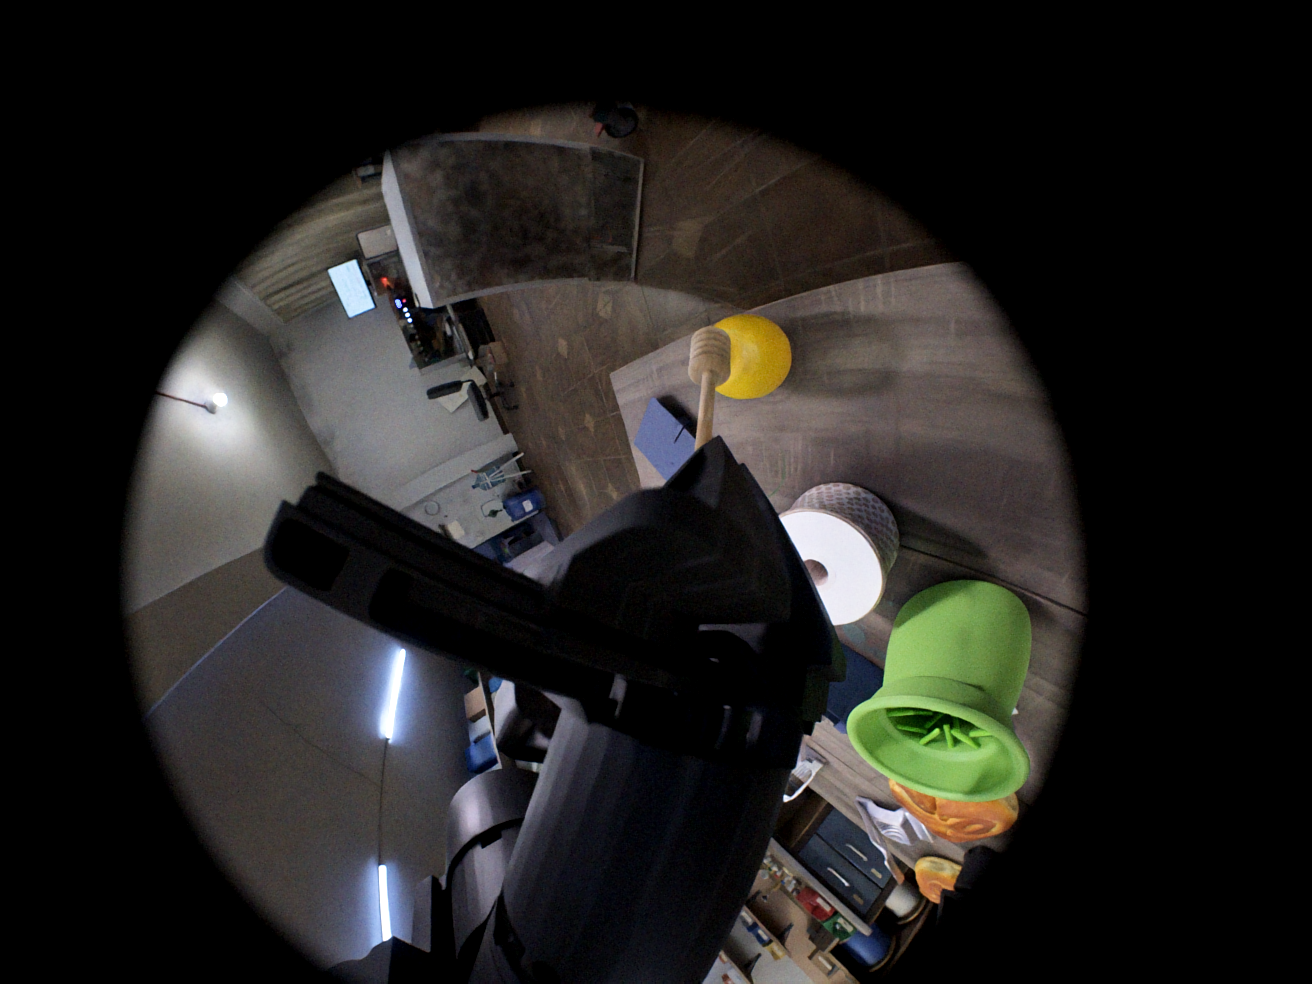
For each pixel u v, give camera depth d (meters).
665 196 0.385
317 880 0.397
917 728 0.097
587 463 2.090
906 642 0.112
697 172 0.274
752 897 0.882
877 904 0.377
